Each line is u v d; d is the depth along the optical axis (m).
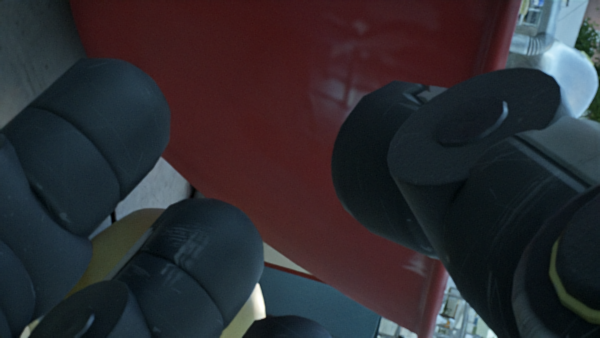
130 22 0.245
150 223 0.344
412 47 0.193
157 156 0.138
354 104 0.206
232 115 0.233
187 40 0.231
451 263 0.110
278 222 0.256
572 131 0.105
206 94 0.236
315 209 0.236
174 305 0.137
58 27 0.302
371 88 0.202
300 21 0.206
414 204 0.117
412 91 0.138
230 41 0.221
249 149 0.237
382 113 0.134
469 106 0.121
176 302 0.137
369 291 0.258
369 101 0.140
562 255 0.082
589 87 6.545
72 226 0.125
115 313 0.131
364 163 0.132
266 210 0.255
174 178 0.463
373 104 0.139
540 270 0.085
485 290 0.100
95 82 0.131
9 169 0.118
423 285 0.234
